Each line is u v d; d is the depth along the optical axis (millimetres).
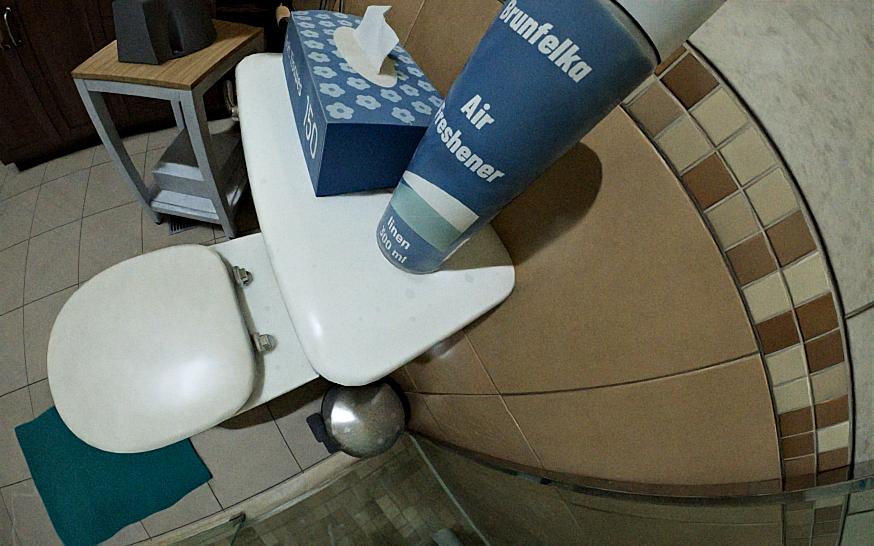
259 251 509
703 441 144
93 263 469
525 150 96
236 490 471
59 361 153
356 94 154
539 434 316
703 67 100
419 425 715
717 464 131
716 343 136
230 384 337
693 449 152
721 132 107
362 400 556
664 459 176
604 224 191
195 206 666
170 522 300
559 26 59
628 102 147
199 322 349
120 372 228
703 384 145
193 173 616
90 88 213
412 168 136
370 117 148
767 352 103
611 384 217
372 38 179
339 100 142
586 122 84
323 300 154
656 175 150
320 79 144
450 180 117
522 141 92
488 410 397
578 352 240
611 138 166
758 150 91
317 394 750
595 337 221
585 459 260
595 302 214
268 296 480
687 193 137
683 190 138
